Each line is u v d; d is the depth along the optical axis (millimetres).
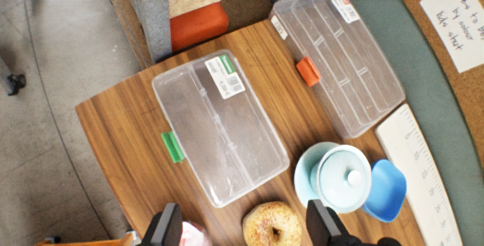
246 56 409
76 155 1021
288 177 390
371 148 446
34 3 1056
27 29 1026
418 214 440
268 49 423
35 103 993
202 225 342
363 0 473
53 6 1091
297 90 423
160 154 345
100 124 327
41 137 979
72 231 947
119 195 318
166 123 355
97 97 332
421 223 439
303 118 416
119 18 1077
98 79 1112
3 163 888
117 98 341
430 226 446
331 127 429
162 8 261
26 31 1023
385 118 470
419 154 466
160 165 342
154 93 358
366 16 490
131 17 616
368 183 352
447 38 348
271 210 338
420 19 378
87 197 1002
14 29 999
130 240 890
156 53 354
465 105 372
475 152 391
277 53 427
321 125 424
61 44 1079
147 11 250
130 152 333
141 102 350
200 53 389
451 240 461
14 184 891
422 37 399
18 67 985
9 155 906
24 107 971
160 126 352
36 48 1032
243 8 715
